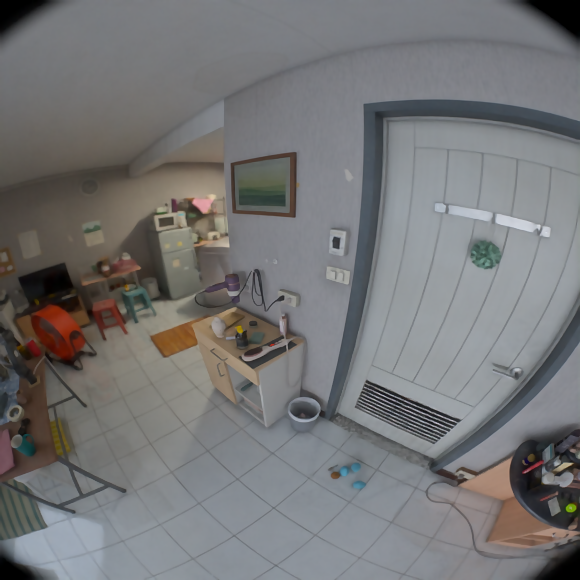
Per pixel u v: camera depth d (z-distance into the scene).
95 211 2.425
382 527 0.675
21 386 0.734
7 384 0.703
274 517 0.799
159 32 0.261
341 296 1.027
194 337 2.458
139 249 3.134
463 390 0.838
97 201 2.388
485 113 0.360
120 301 3.116
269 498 0.923
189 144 1.401
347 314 1.035
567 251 0.408
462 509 0.641
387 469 1.062
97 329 2.491
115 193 2.528
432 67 0.355
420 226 0.759
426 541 0.506
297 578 0.396
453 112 0.431
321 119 0.715
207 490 0.941
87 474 0.612
